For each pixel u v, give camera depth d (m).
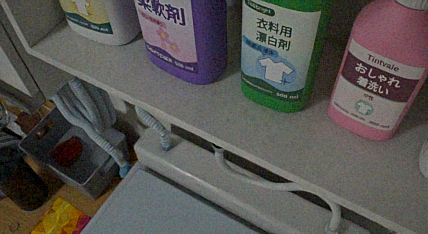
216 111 0.474
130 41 0.550
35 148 1.194
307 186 0.423
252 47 0.408
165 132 0.866
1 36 0.549
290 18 0.354
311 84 0.441
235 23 0.562
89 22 0.519
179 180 0.917
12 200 1.080
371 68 0.366
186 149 0.909
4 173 1.091
